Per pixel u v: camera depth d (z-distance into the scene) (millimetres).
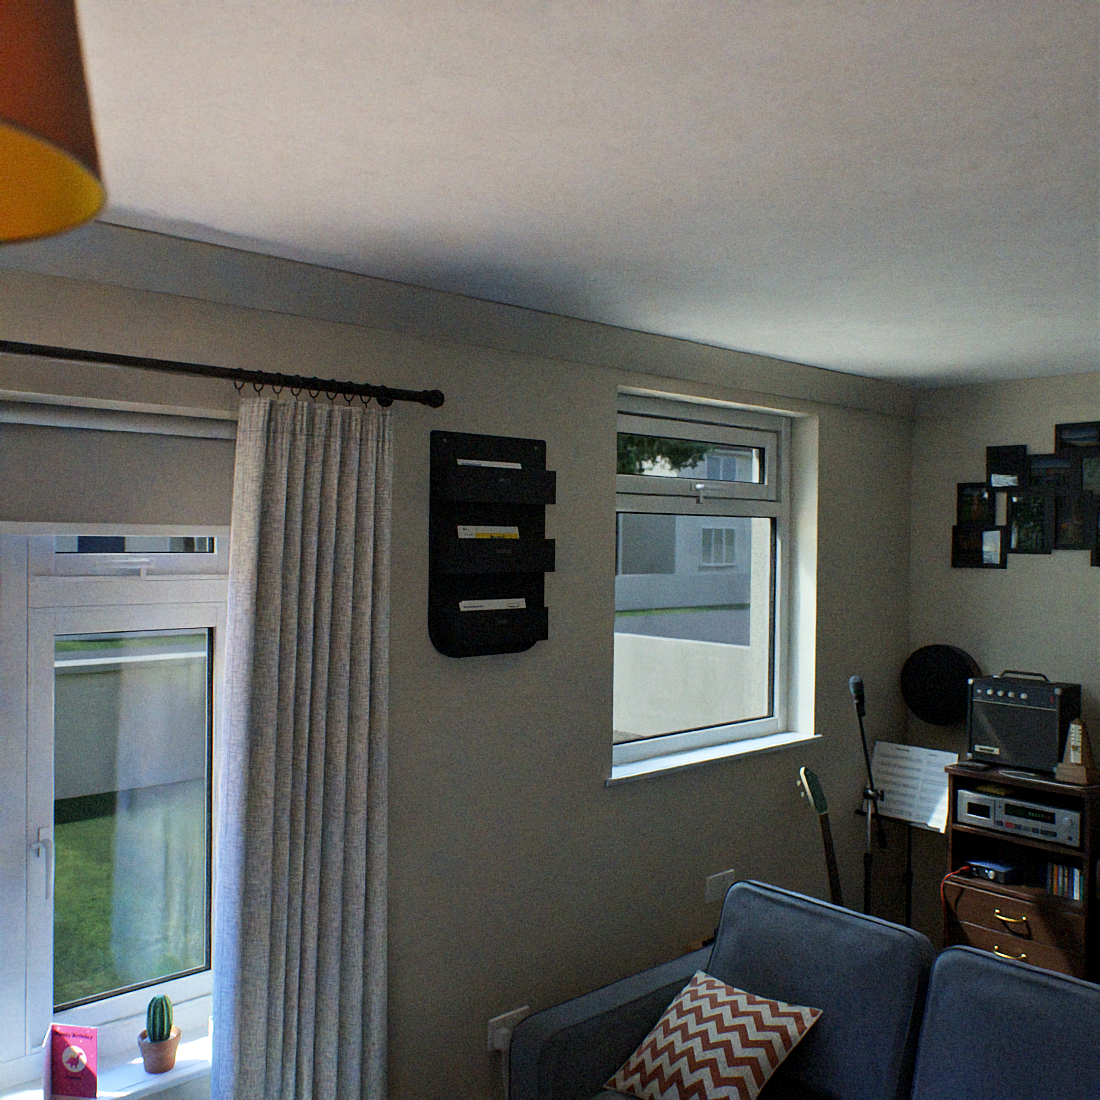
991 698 3945
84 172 782
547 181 1843
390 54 1361
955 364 3706
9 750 2258
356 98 1500
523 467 2986
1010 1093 2297
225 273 2342
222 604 2576
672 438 3662
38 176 818
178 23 1284
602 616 3228
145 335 2273
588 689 3193
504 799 2977
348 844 2532
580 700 3171
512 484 2887
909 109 1515
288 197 1948
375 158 1740
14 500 2197
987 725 3954
